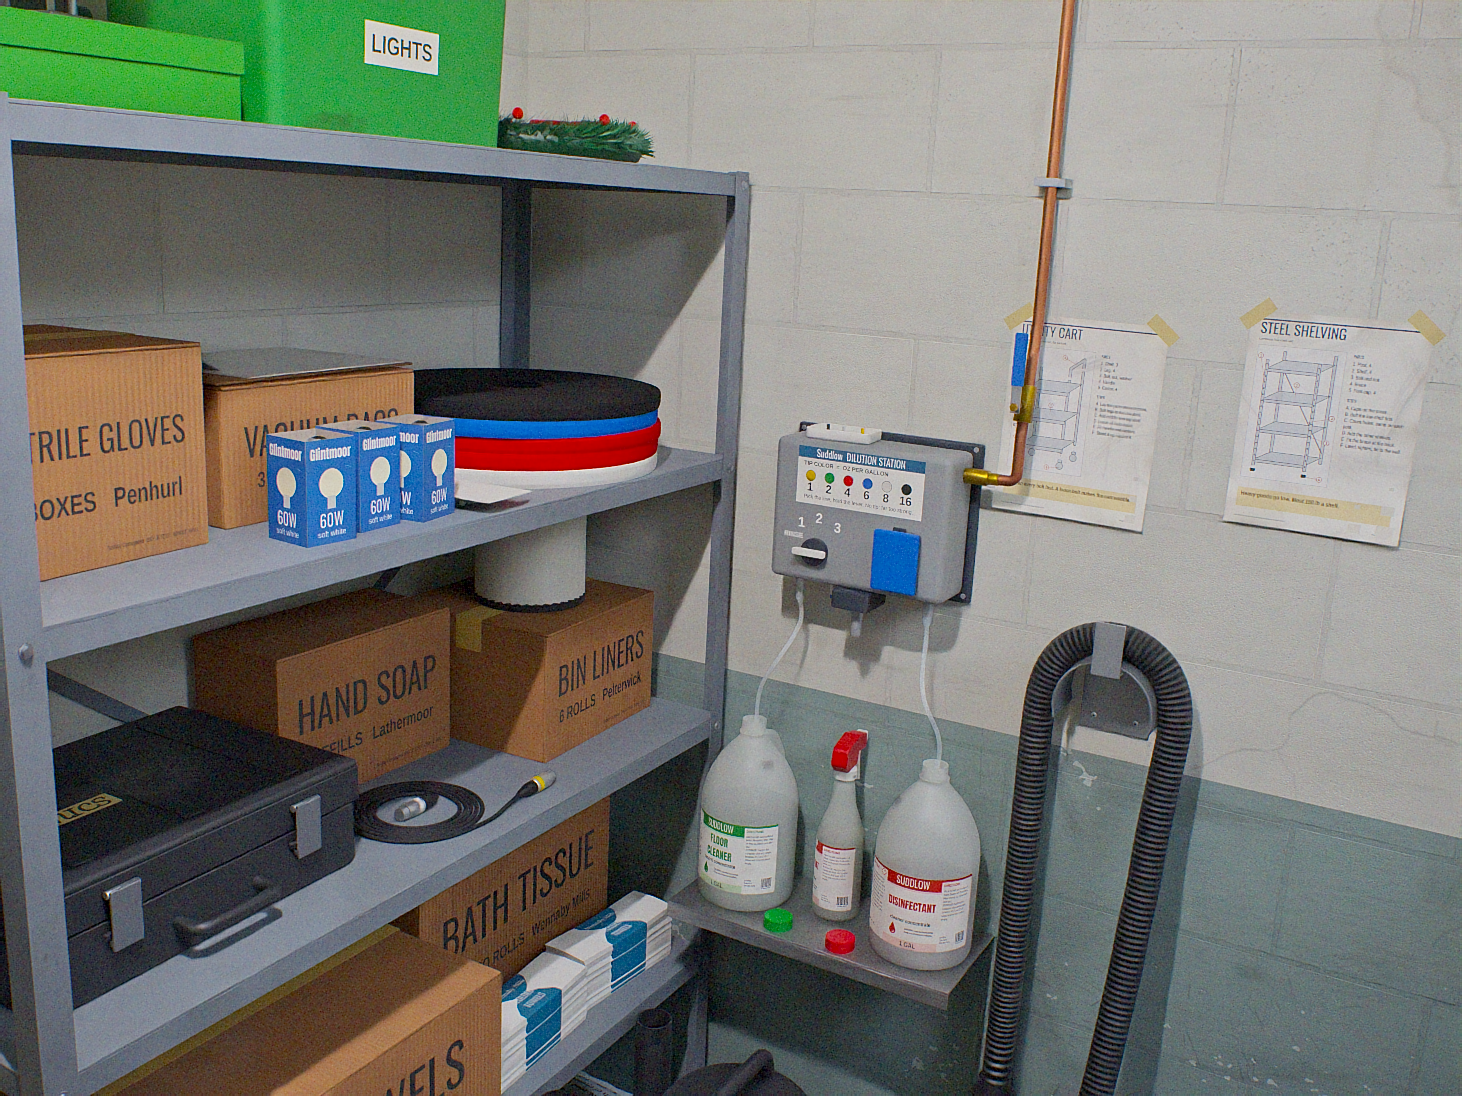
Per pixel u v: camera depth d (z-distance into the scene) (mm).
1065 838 2011
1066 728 1980
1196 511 1832
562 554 2060
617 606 2116
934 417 1997
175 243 1711
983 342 1939
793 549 2008
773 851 2109
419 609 1976
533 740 2001
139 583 1285
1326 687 1787
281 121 1394
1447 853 1747
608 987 2177
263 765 1605
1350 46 1640
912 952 1974
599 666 2095
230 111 1330
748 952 2342
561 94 2223
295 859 1577
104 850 1381
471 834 1762
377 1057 1628
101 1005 1345
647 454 1948
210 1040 1638
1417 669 1727
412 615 1945
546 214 2280
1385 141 1639
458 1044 1764
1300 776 1824
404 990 1767
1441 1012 1784
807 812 2230
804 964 2287
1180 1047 1977
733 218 2068
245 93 1393
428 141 1450
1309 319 1717
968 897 1976
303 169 1860
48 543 1273
